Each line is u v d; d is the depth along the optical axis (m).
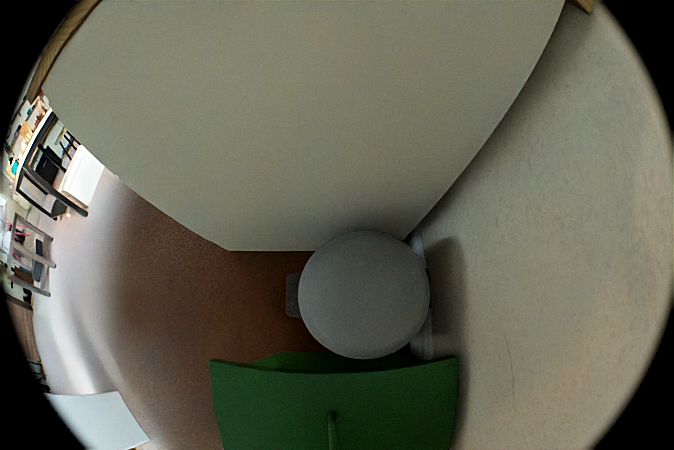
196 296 0.605
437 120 0.194
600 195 0.084
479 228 0.298
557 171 0.138
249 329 0.574
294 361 0.408
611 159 0.064
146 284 0.604
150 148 0.194
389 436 0.219
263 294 0.620
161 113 0.153
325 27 0.109
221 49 0.111
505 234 0.234
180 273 0.633
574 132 0.103
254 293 0.620
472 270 0.314
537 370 0.127
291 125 0.202
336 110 0.187
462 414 0.239
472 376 0.255
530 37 0.077
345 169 0.280
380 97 0.172
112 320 0.514
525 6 0.052
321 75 0.150
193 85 0.136
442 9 0.085
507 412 0.141
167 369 0.480
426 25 0.101
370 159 0.261
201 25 0.086
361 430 0.227
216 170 0.261
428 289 0.321
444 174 0.290
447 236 0.409
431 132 0.212
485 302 0.268
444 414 0.230
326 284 0.309
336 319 0.289
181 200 0.330
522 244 0.200
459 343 0.323
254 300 0.611
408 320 0.291
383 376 0.269
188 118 0.170
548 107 0.129
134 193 0.771
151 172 0.240
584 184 0.103
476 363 0.255
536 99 0.143
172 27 0.076
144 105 0.135
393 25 0.105
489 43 0.101
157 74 0.110
